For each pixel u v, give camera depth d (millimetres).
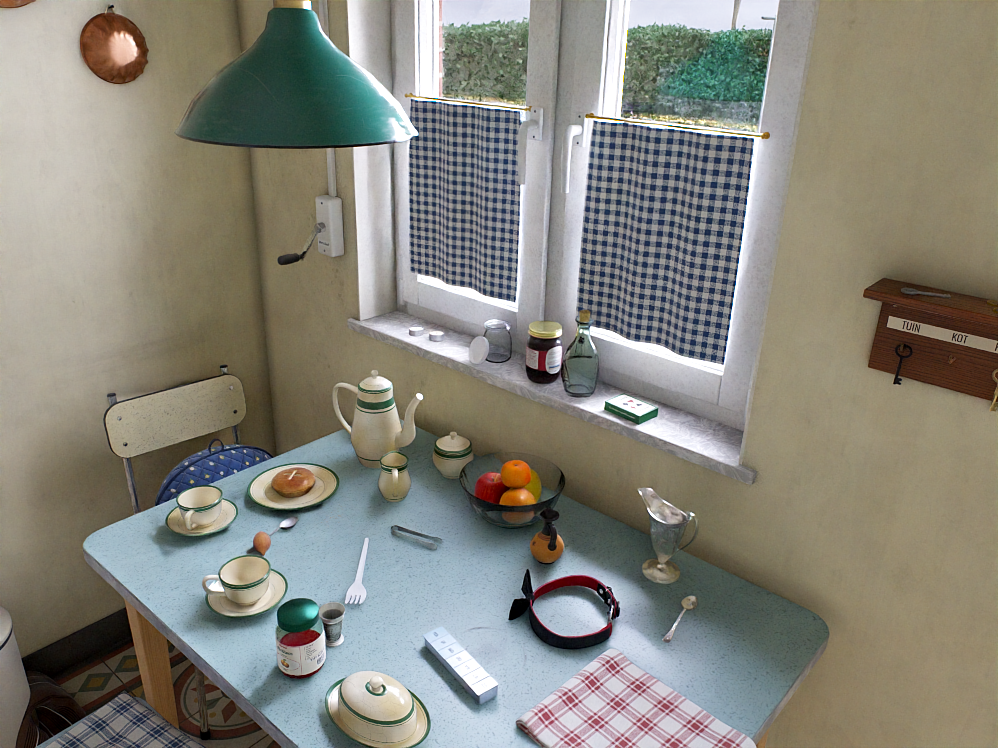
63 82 1866
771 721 1245
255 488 1749
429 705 1227
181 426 2168
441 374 1993
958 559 1287
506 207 1836
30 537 2108
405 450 1954
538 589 1450
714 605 1462
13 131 1817
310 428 2468
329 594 1456
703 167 1478
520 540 1627
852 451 1353
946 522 1283
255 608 1405
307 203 2161
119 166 2014
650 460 1639
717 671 1311
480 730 1187
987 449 1213
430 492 1783
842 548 1414
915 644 1375
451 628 1385
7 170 1830
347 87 1120
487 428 1937
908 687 1405
